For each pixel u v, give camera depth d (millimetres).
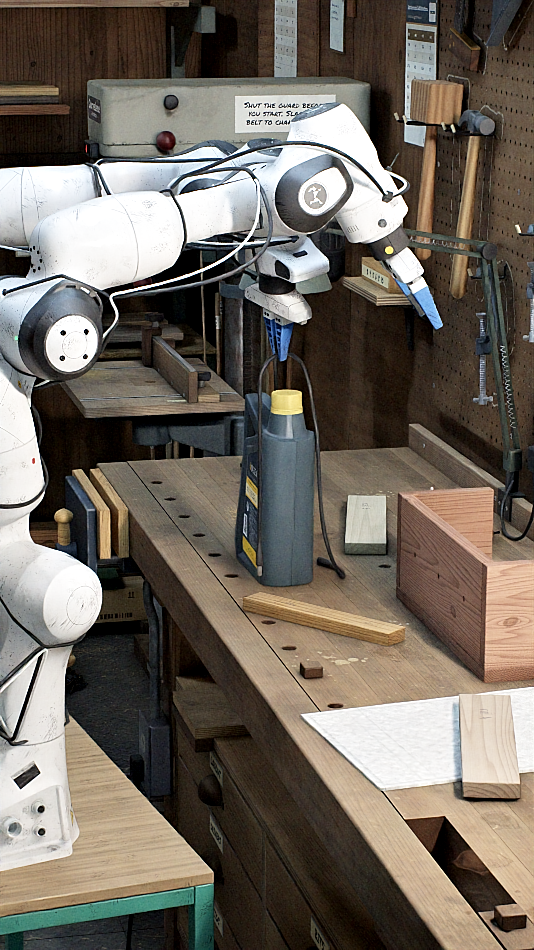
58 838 2909
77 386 4602
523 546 3638
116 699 5580
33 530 6224
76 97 6163
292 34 5199
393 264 2993
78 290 2740
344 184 2926
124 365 4817
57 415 6354
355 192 2956
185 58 6207
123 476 4079
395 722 2832
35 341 2703
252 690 2998
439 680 3000
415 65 4332
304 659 3082
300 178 2898
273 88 4464
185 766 3786
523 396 3785
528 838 2489
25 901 2762
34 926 2775
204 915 2856
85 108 6176
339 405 5012
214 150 3274
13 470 2774
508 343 3841
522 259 3753
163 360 4672
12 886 2801
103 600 6039
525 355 3763
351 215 2973
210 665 3257
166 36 6171
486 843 2475
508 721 2778
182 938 3882
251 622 3246
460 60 3928
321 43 5003
